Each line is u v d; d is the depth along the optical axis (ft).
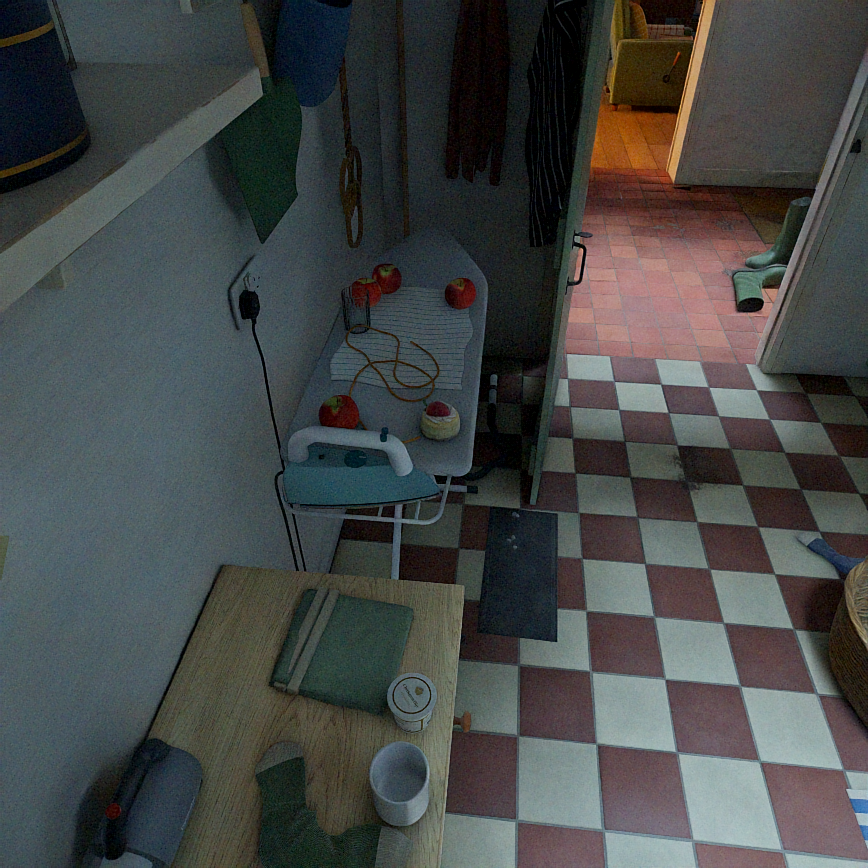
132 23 2.785
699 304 11.414
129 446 2.982
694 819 5.198
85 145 1.358
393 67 7.757
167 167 1.496
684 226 13.938
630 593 6.832
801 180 15.473
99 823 2.730
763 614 6.634
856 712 5.836
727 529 7.497
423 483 3.890
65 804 2.683
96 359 2.693
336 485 3.817
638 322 10.962
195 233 3.483
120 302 2.835
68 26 2.393
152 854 2.629
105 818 2.556
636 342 10.500
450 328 5.332
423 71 7.751
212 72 1.922
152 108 1.626
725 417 9.041
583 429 8.854
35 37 1.181
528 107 7.883
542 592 6.829
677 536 7.419
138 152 1.379
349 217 5.889
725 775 5.452
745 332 10.713
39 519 2.417
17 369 2.254
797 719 5.811
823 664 6.214
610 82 20.928
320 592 3.861
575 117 7.635
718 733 5.718
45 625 2.489
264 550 4.918
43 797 2.542
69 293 2.498
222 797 3.056
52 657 2.542
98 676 2.858
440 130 8.155
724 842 5.076
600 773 5.470
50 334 2.407
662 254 12.915
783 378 9.732
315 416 4.475
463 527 7.530
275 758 3.128
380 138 8.261
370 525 7.559
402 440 4.282
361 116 7.138
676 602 6.747
